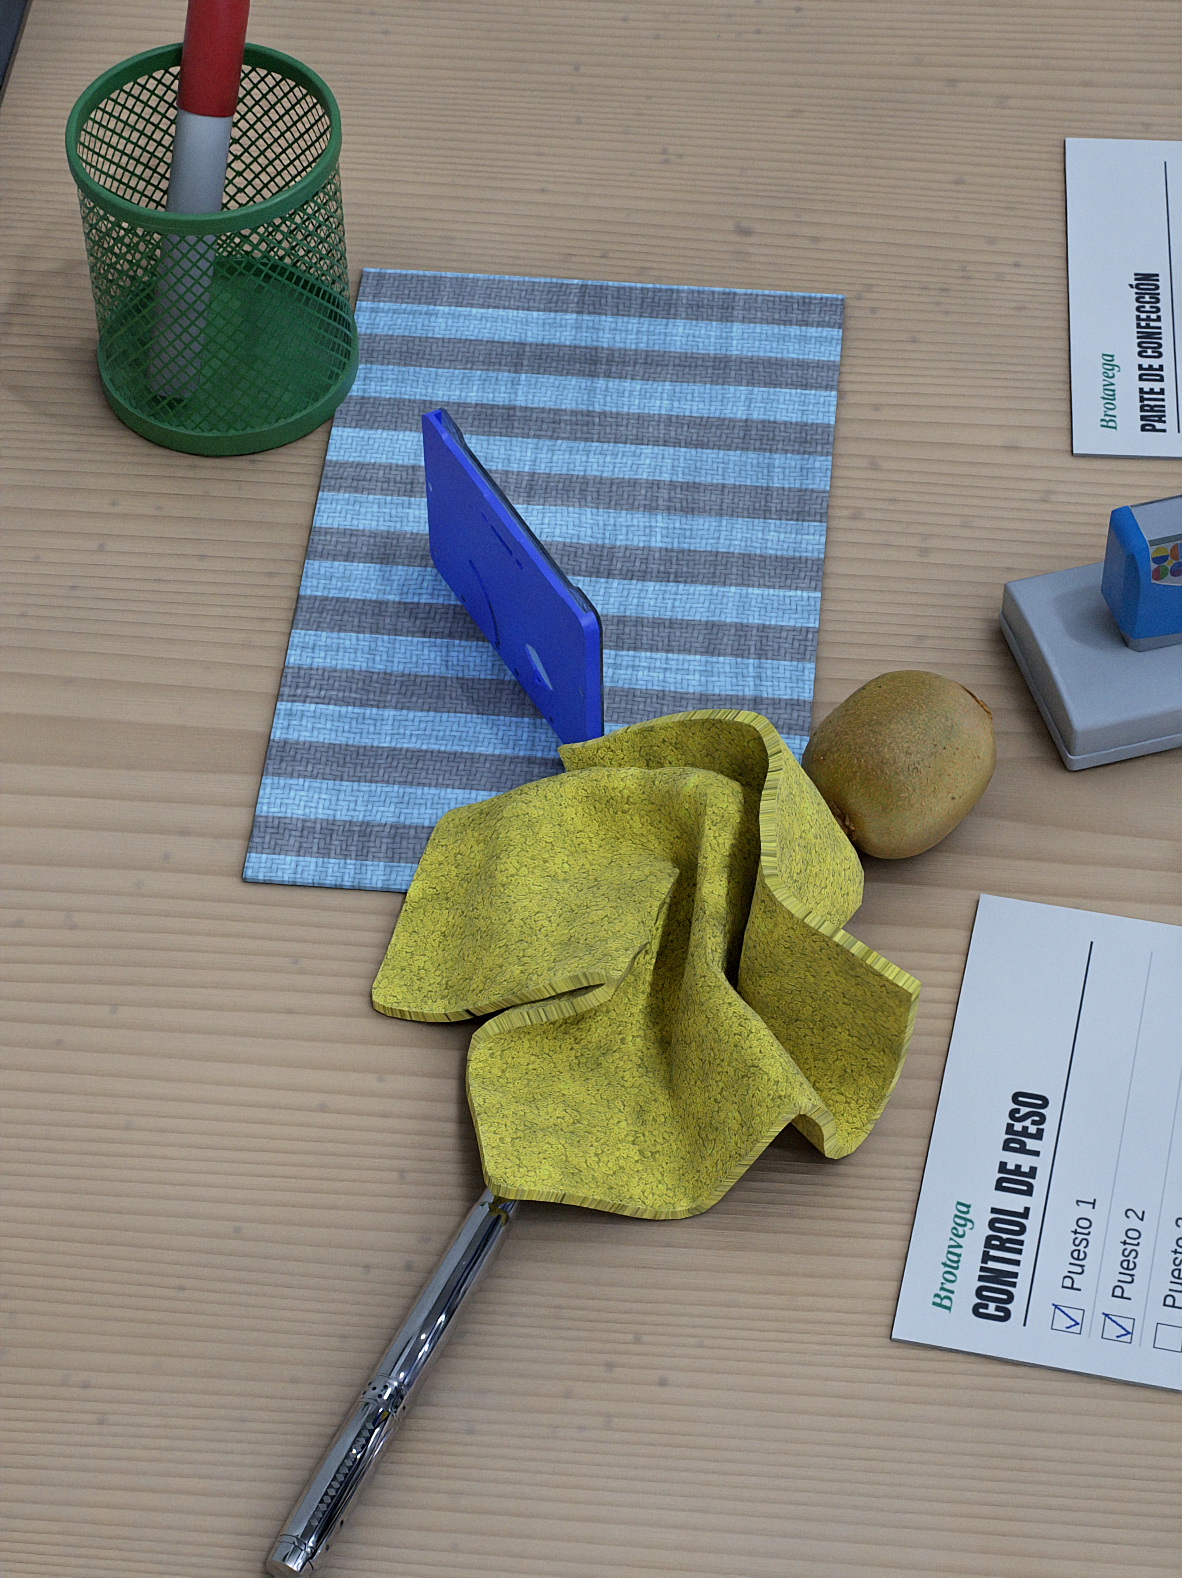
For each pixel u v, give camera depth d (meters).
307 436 1.202
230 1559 0.951
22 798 1.109
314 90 1.163
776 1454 0.968
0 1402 0.980
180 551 1.171
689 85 1.308
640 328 1.228
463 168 1.282
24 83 1.313
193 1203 1.018
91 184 1.131
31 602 1.158
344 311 1.224
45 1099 1.041
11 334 1.233
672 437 1.196
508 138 1.291
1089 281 1.241
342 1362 0.986
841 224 1.262
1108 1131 1.028
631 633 1.144
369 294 1.240
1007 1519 0.955
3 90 1.313
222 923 1.079
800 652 1.138
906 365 1.219
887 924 1.075
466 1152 1.028
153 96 1.308
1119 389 1.209
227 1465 0.968
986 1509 0.957
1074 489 1.183
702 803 1.047
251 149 1.290
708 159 1.283
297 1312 0.996
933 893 1.082
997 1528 0.953
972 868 1.088
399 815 1.100
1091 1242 1.005
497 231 1.262
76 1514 0.959
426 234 1.261
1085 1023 1.051
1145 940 1.069
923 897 1.081
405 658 1.138
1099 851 1.091
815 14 1.331
